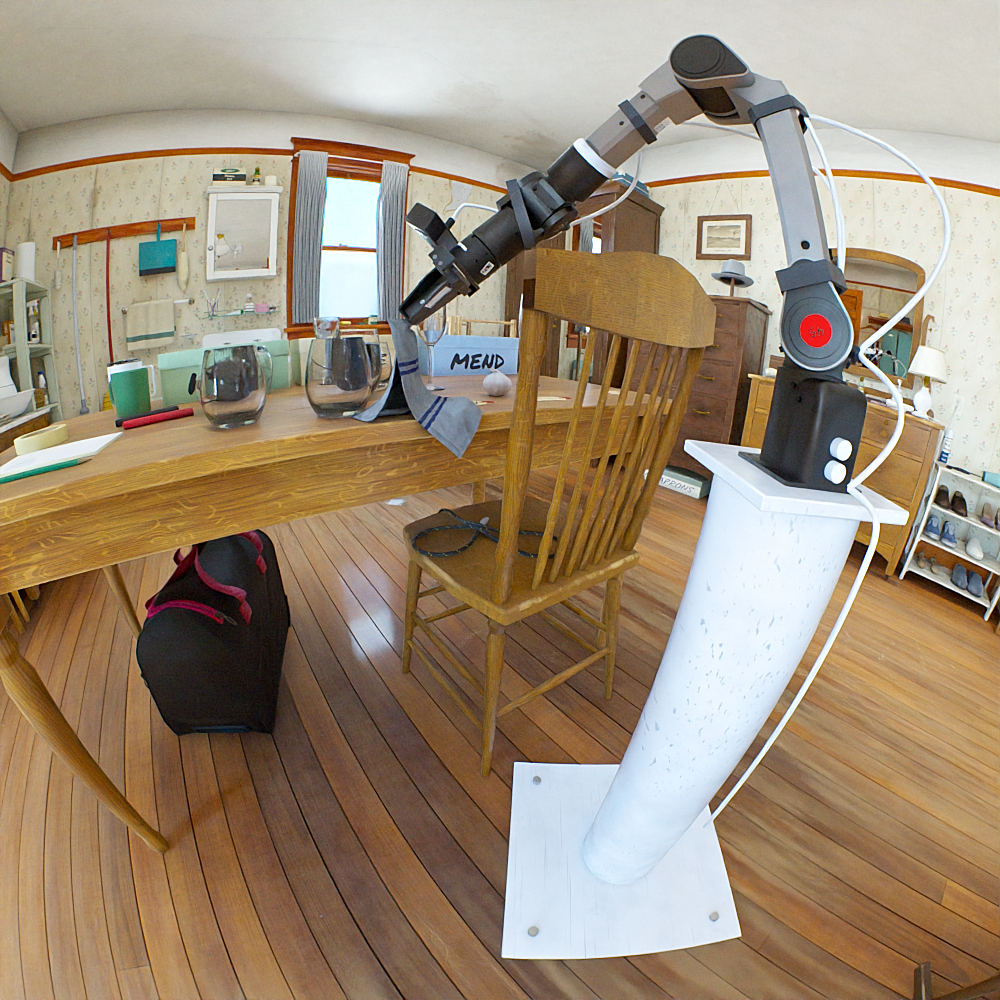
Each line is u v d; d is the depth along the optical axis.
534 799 0.739
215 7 0.653
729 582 0.323
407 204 2.588
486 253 0.422
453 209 2.813
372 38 1.181
